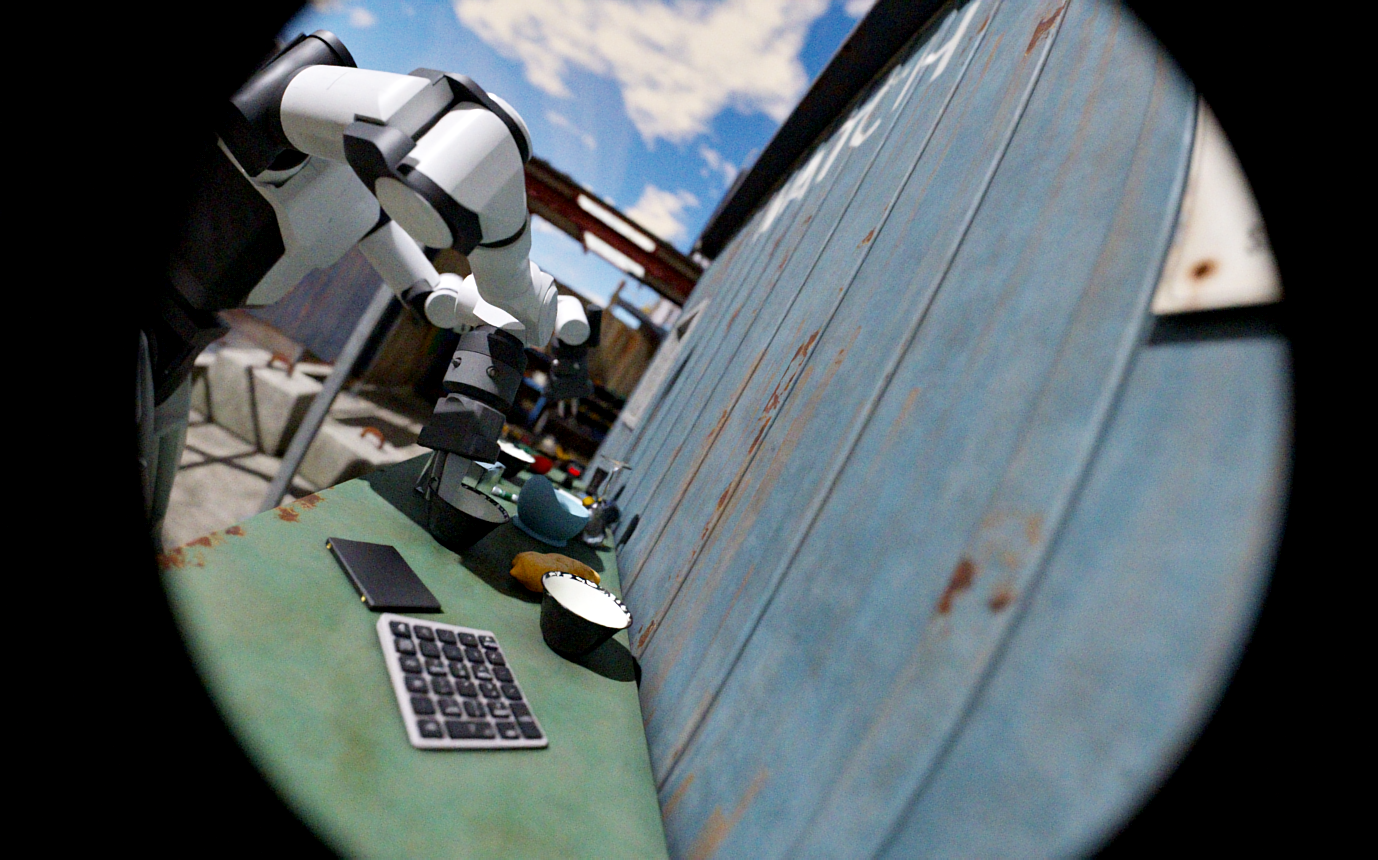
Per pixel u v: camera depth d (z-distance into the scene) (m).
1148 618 0.156
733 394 0.810
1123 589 0.170
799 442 0.502
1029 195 0.362
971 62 0.648
